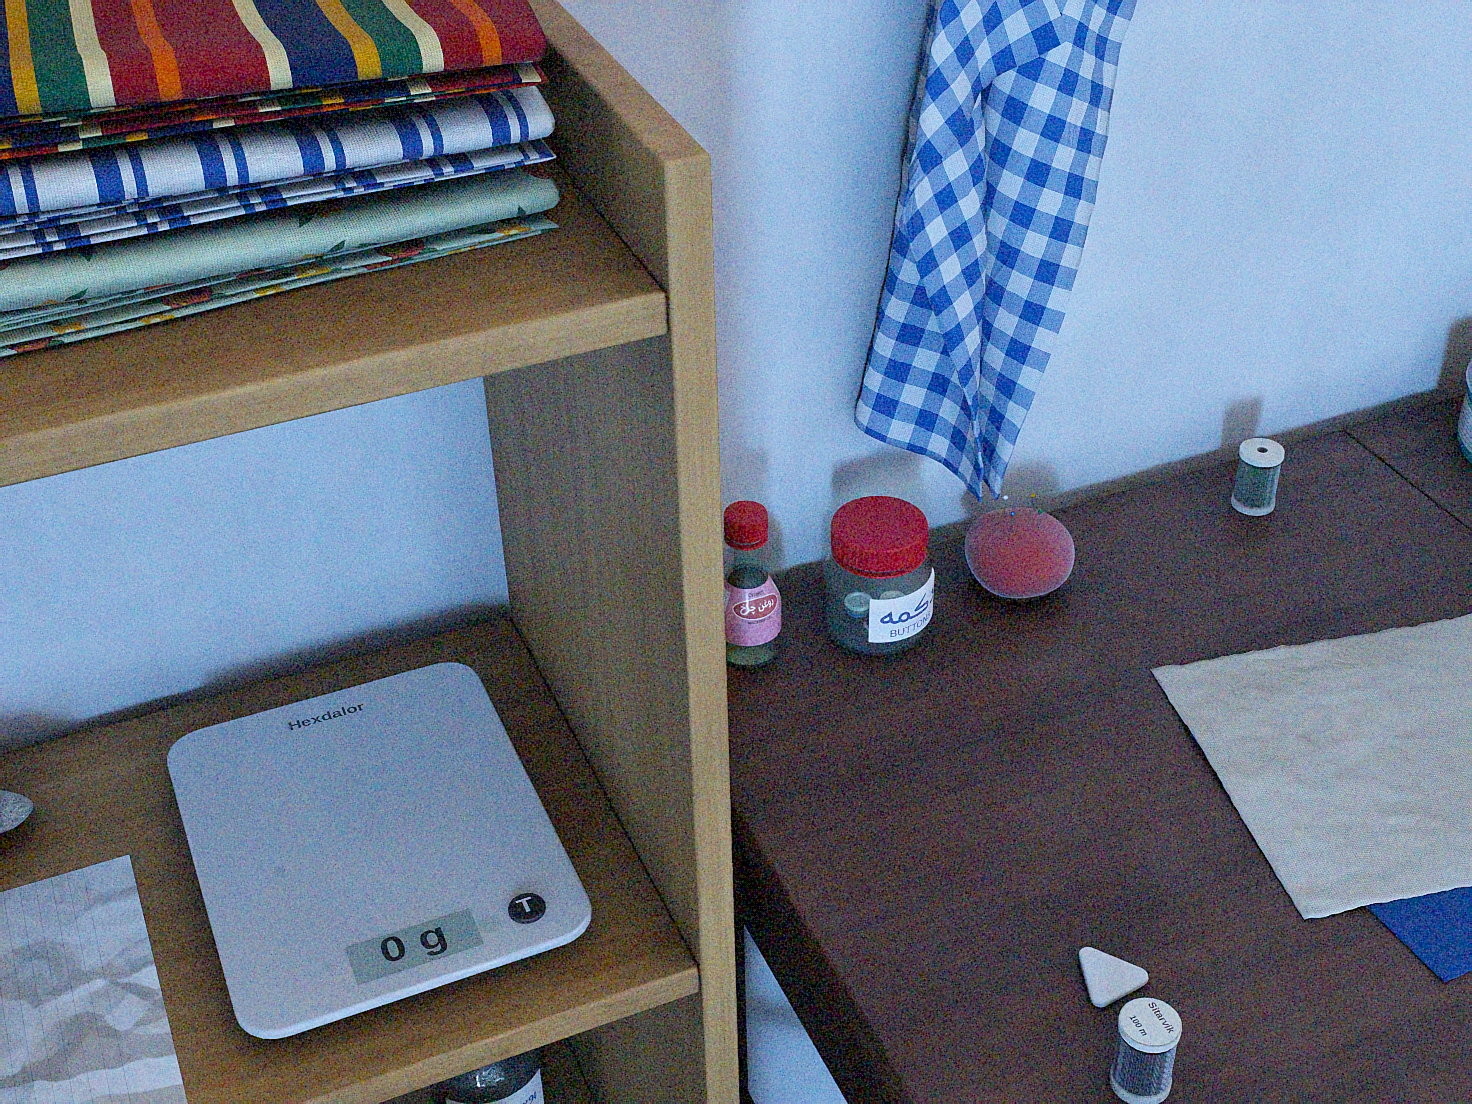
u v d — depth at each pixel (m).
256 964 0.867
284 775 0.968
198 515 0.997
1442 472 1.252
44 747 1.015
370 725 0.998
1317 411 1.308
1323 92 1.148
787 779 1.028
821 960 0.934
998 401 1.067
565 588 0.945
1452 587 1.153
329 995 0.851
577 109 0.713
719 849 0.840
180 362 0.634
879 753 1.043
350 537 1.043
